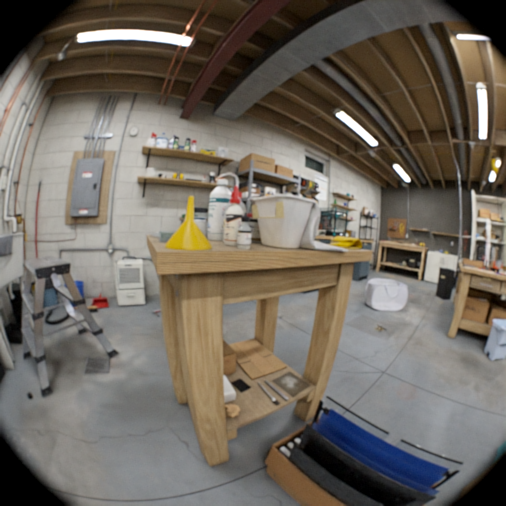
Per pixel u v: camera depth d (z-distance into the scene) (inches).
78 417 17.14
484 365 27.32
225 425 18.33
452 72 25.75
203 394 16.16
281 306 94.77
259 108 99.55
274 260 16.06
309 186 131.49
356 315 84.46
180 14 25.16
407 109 69.50
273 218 18.04
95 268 73.19
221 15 31.33
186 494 11.58
